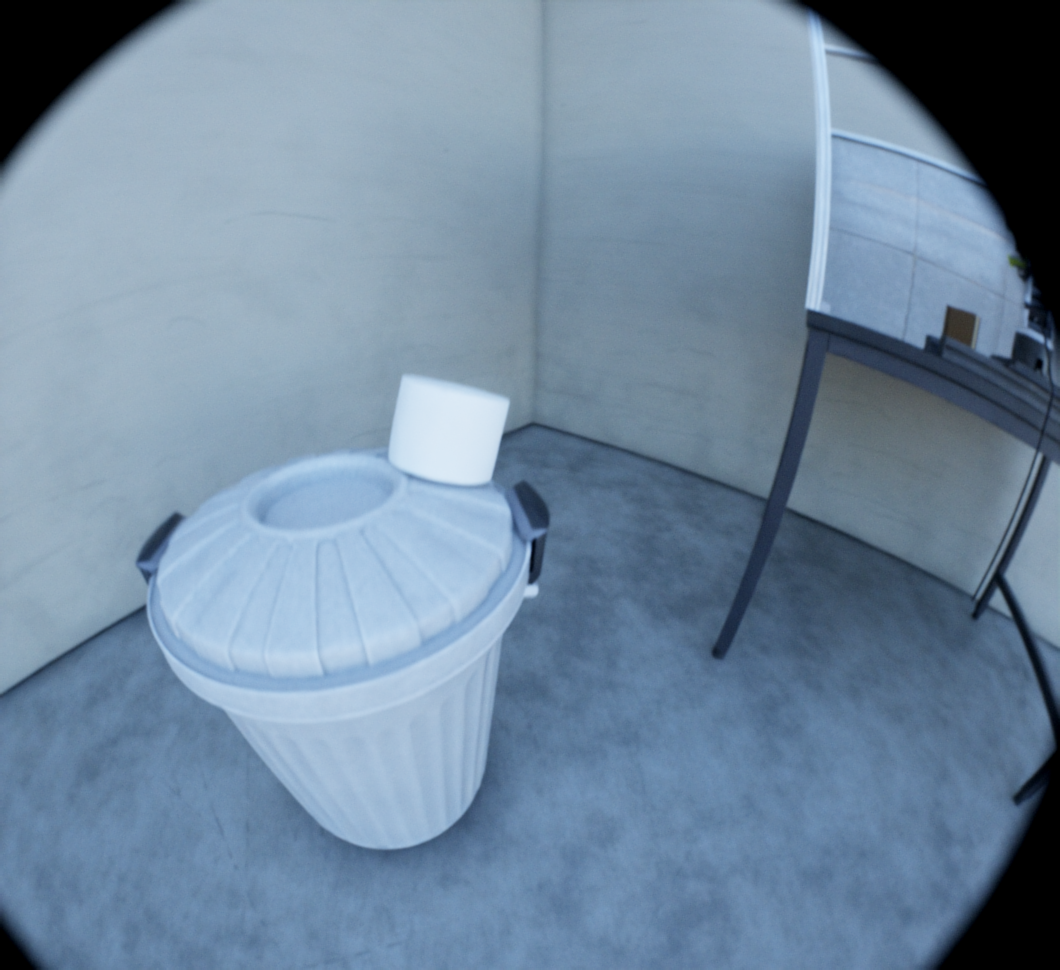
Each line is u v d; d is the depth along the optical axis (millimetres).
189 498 1125
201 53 507
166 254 787
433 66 1027
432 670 334
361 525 390
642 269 1658
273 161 873
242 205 881
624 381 1978
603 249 1727
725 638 948
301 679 307
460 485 489
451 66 1073
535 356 2241
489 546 412
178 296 870
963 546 1081
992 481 906
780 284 1293
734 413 1676
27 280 508
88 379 757
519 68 1277
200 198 778
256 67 648
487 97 1265
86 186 515
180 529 435
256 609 321
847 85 628
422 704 384
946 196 560
